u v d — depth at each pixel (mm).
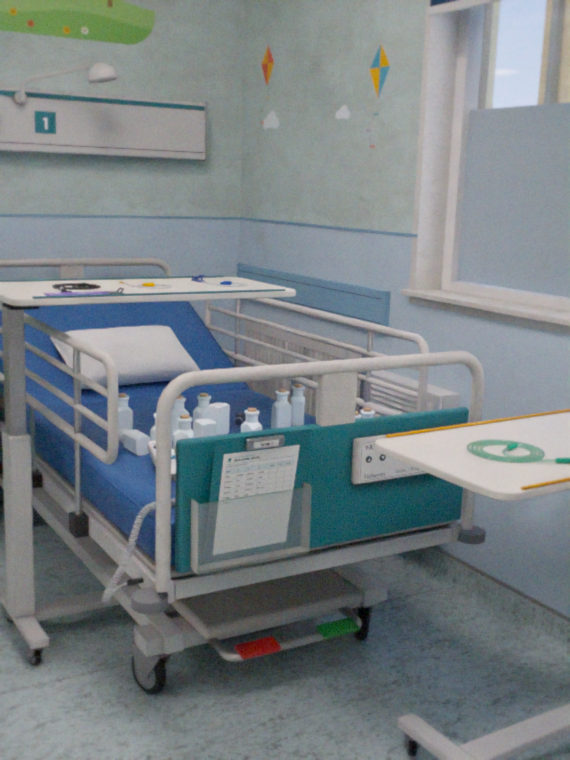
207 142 4092
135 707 2353
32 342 3288
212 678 2504
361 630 2688
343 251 3547
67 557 3271
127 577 2642
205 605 2427
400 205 3223
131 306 3652
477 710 2393
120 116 3803
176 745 2200
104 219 3926
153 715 2321
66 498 2571
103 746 2187
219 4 3995
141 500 2169
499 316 2844
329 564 2253
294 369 2057
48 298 2306
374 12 3265
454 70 3094
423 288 3211
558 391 2662
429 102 3069
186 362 3296
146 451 2508
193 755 2164
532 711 2397
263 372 2018
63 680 2468
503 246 3005
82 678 2481
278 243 3965
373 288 3372
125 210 3965
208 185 4135
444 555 3158
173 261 4122
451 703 2421
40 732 2233
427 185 3132
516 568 2867
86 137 3750
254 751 2187
